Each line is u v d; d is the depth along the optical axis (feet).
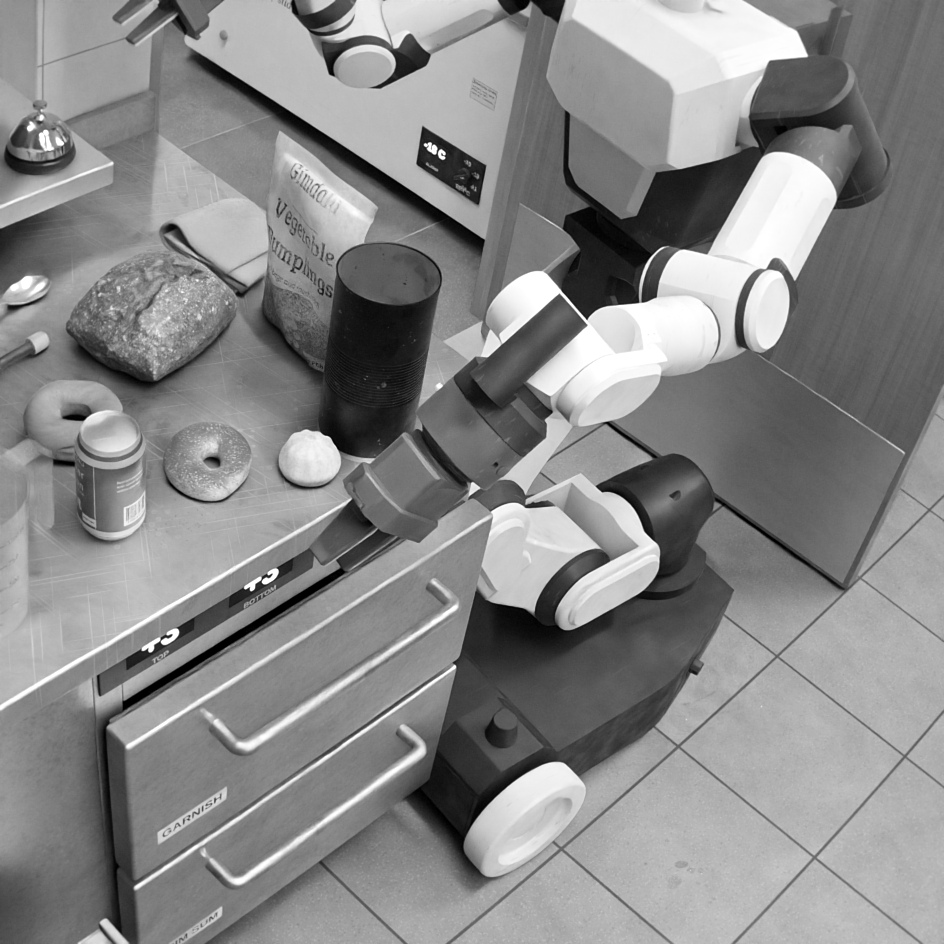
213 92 11.945
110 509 4.199
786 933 6.831
